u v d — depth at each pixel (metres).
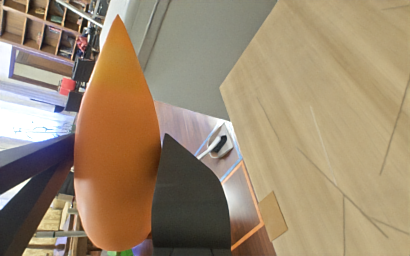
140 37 0.977
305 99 0.328
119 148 0.117
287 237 0.307
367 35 0.277
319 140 0.299
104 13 5.740
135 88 0.118
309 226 0.286
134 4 0.915
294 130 0.332
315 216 0.283
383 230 0.227
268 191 0.347
